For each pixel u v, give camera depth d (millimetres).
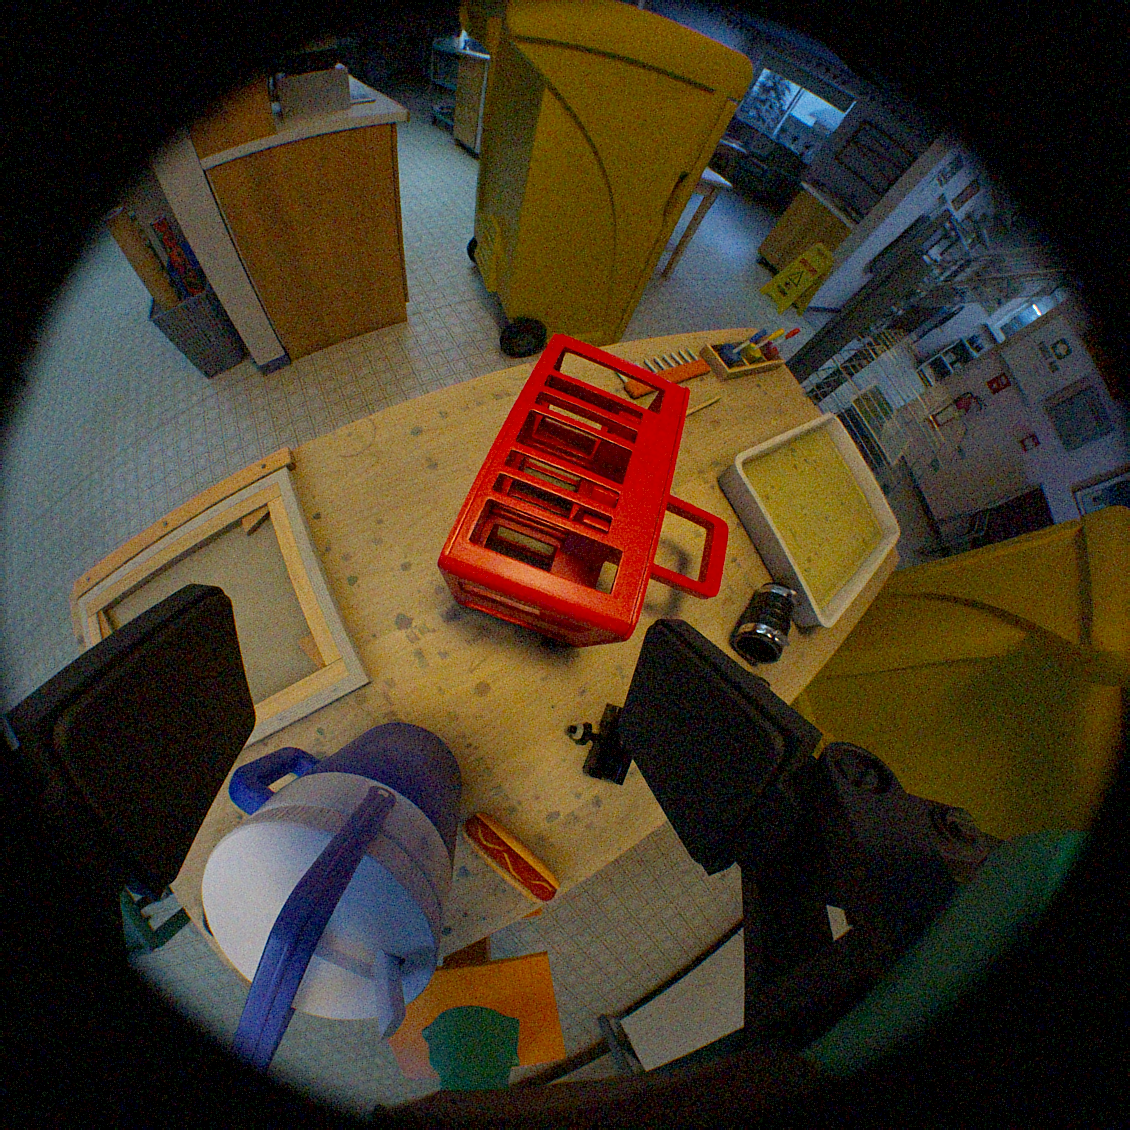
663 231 947
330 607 359
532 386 302
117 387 907
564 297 1205
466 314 1444
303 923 67
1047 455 1131
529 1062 350
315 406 1169
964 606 564
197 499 337
